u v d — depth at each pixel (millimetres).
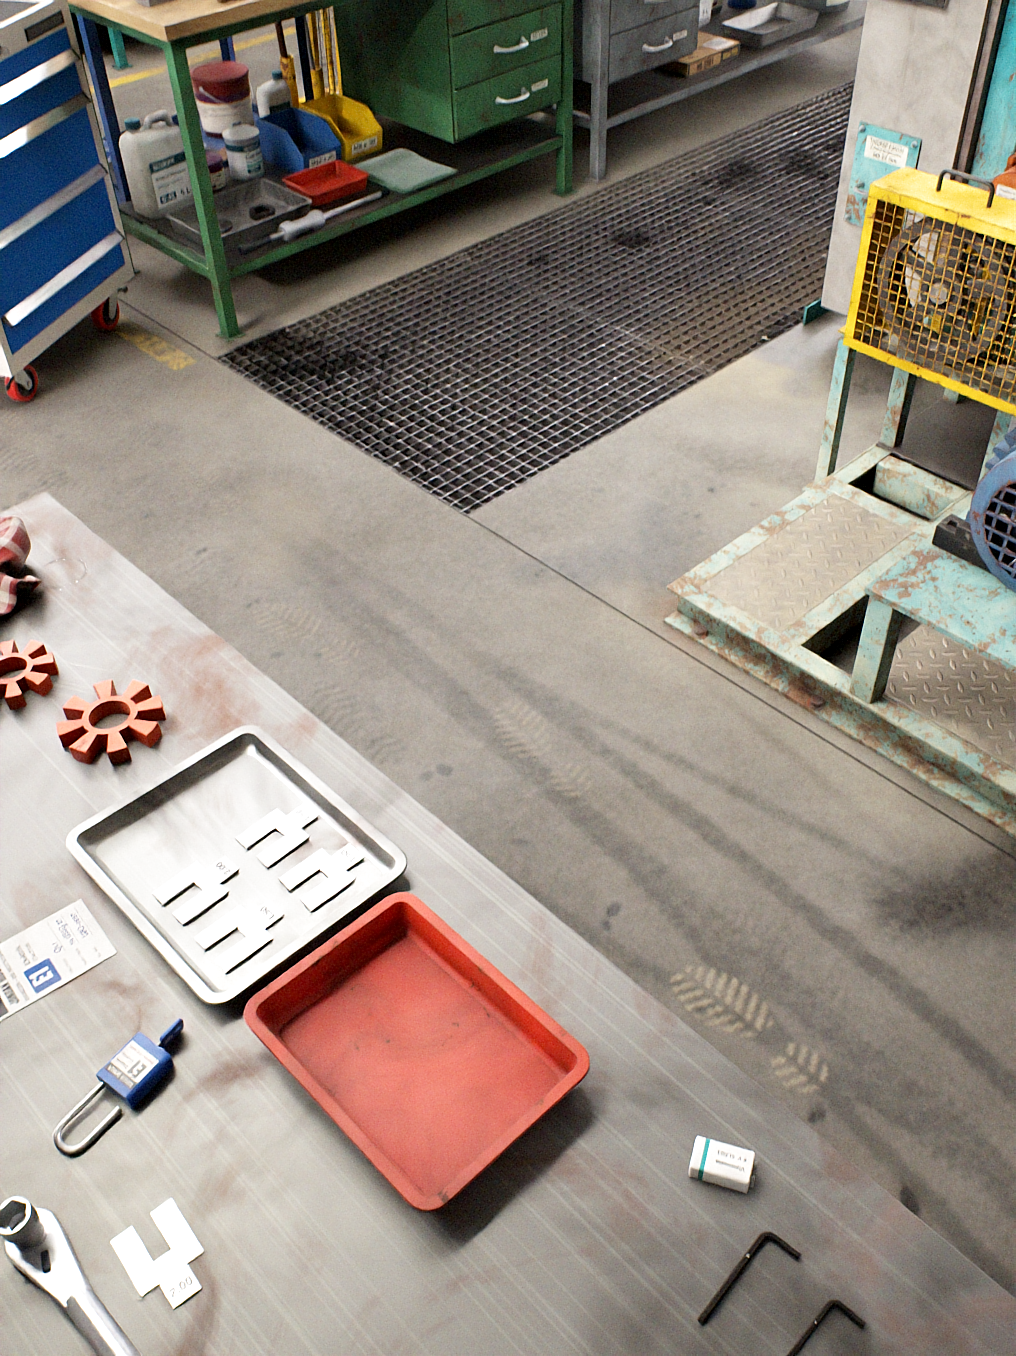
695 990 2056
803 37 4852
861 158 3220
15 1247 912
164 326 3733
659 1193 946
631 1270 906
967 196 2432
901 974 2068
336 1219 938
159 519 3035
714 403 3347
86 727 1290
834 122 4766
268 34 5693
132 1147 983
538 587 2812
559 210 4270
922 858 2239
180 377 3517
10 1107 1010
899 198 2456
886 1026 2000
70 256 3408
